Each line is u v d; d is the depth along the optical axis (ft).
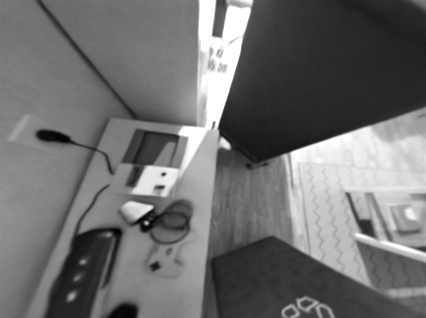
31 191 0.957
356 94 0.891
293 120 1.365
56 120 1.052
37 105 0.921
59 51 1.006
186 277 1.202
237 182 3.104
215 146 1.665
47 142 0.987
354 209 3.361
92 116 1.383
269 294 1.466
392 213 2.910
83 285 0.934
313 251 2.872
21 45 0.804
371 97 0.856
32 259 1.025
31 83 0.874
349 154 3.938
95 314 0.957
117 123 1.554
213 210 2.822
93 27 0.947
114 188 1.168
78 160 1.295
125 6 0.826
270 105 1.410
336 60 0.827
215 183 3.013
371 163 3.966
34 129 0.900
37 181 0.985
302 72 0.994
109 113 1.621
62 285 0.917
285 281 1.581
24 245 0.962
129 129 1.554
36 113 0.922
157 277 1.168
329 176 3.555
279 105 1.337
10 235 0.878
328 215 3.194
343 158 3.852
